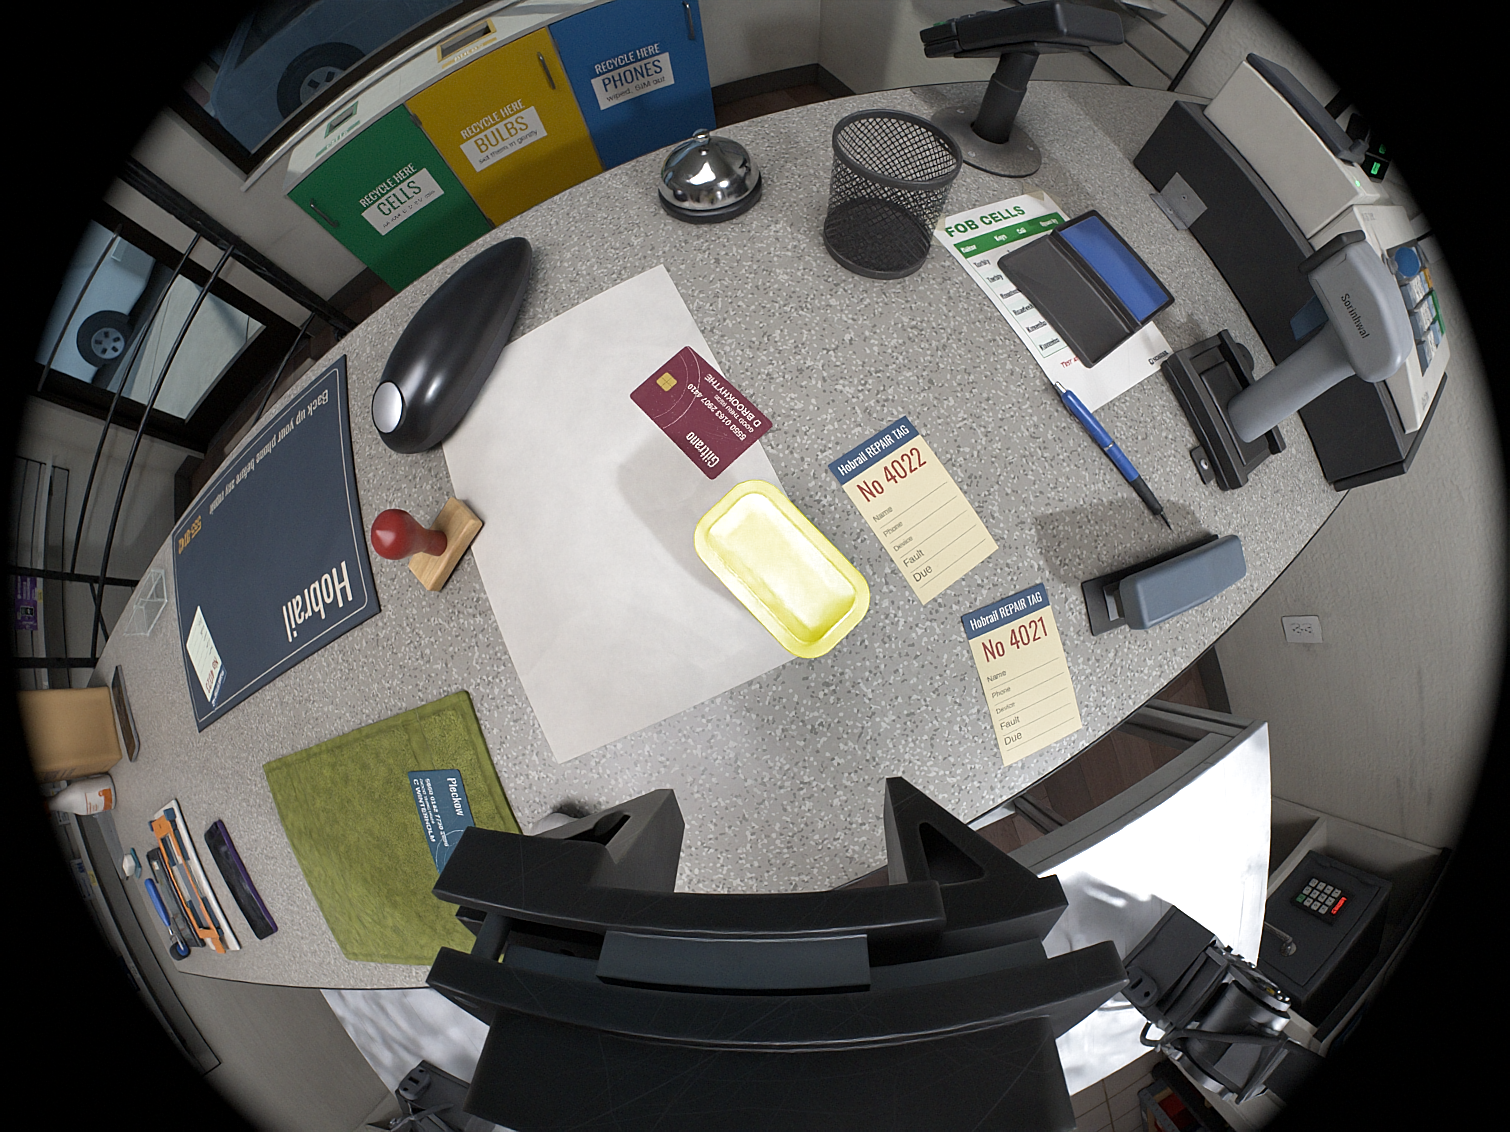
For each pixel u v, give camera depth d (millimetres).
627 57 869
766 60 1240
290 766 295
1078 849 314
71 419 591
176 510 1285
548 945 67
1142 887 300
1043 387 300
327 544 311
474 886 65
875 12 882
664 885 101
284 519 317
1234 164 211
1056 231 295
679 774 287
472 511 309
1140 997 236
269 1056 592
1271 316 270
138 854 297
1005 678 283
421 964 273
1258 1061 101
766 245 319
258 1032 628
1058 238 298
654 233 325
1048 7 146
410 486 314
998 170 317
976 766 279
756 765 286
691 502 302
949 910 77
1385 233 131
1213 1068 126
